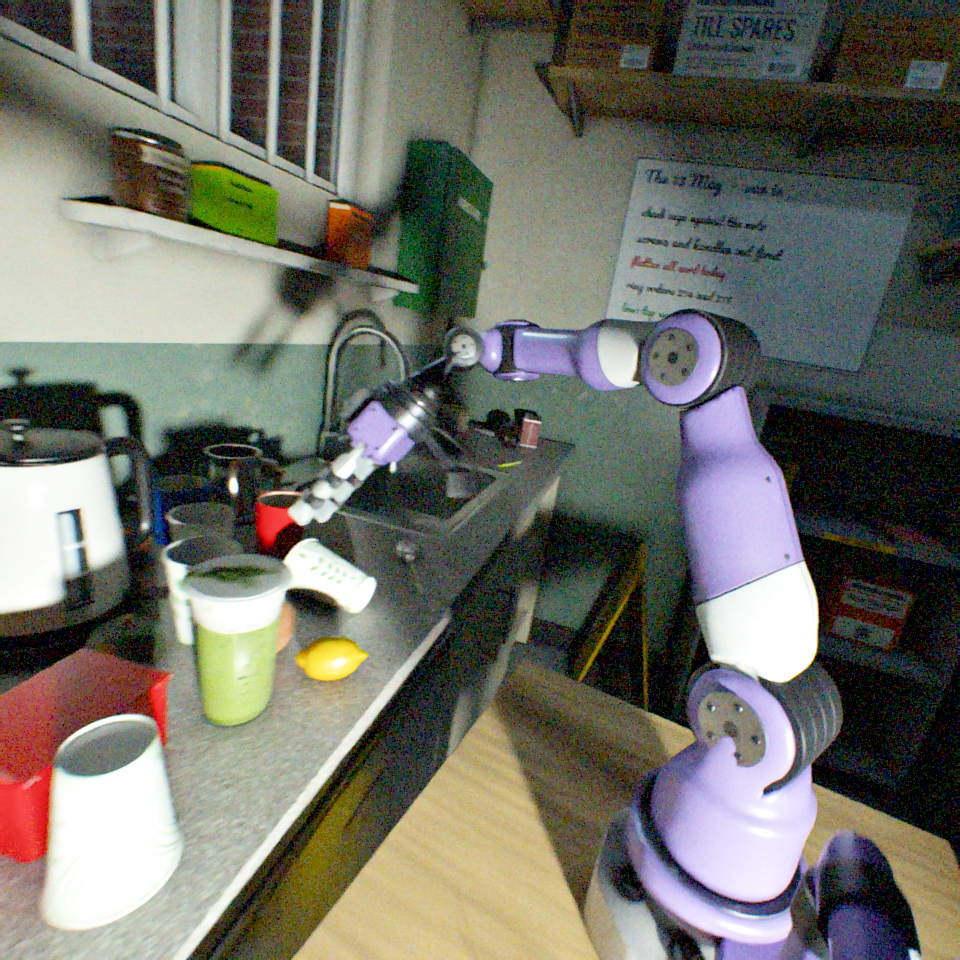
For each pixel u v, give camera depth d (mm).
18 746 368
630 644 2202
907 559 1855
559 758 533
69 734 383
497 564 1260
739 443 325
